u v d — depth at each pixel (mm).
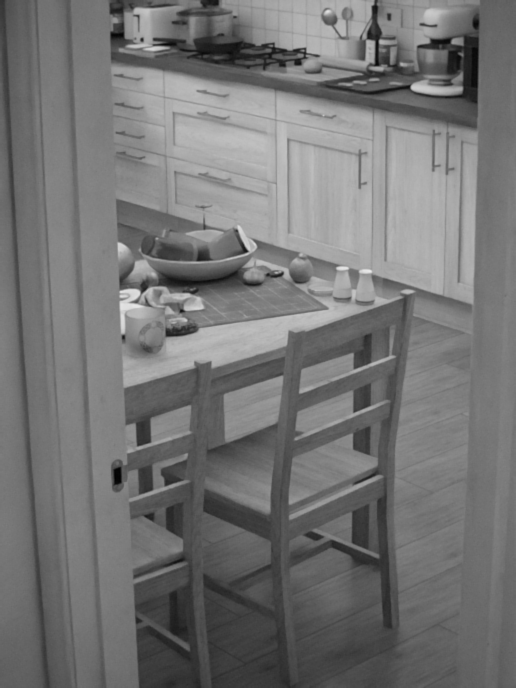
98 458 2467
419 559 4387
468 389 5653
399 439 5220
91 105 2293
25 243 2333
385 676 3790
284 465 3577
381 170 6326
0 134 2306
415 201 6230
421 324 6360
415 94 6285
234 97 6929
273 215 6909
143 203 7641
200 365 3256
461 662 1812
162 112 7358
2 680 2561
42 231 2312
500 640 1768
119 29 7972
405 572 4313
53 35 2231
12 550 2511
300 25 7331
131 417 3676
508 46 1540
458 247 6097
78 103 2276
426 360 5952
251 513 3689
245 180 7002
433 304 6365
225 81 6951
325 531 4567
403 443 5187
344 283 4182
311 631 4009
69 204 2325
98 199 2359
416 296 6430
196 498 3397
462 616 1794
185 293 4206
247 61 6997
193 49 7418
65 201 2319
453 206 6066
